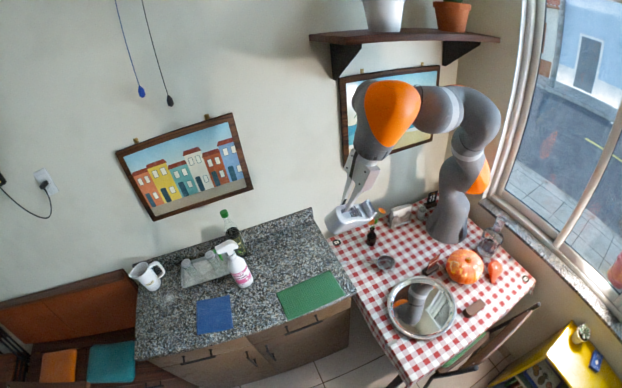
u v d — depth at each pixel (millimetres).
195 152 876
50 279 891
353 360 1404
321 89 941
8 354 800
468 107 670
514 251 1054
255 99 875
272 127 957
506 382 963
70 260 896
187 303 940
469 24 916
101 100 661
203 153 890
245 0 674
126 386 995
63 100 596
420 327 865
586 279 656
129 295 1071
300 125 995
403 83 496
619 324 442
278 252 1127
